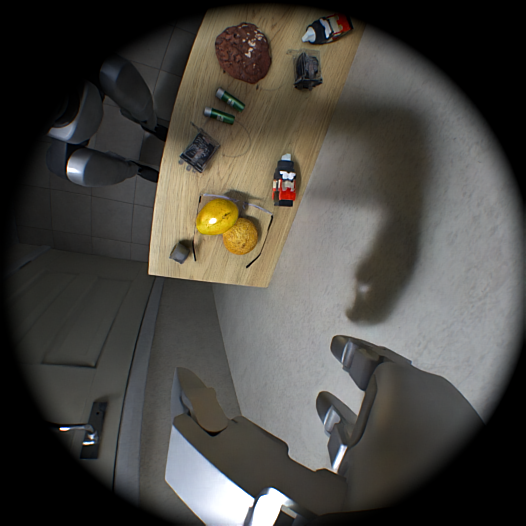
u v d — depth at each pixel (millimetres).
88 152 315
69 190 744
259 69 215
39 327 445
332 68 254
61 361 410
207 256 356
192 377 80
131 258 1061
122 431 334
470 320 117
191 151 237
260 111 261
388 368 63
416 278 166
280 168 298
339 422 110
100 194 826
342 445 85
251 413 446
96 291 719
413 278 169
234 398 544
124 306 714
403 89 176
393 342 177
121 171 457
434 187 153
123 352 534
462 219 130
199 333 749
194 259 339
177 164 259
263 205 348
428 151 157
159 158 867
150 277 978
